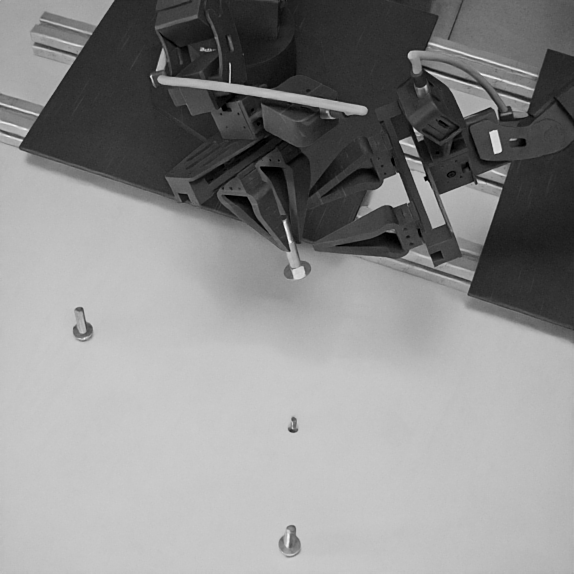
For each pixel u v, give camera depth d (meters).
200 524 1.130
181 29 0.927
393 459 1.172
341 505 1.144
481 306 1.273
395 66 1.397
